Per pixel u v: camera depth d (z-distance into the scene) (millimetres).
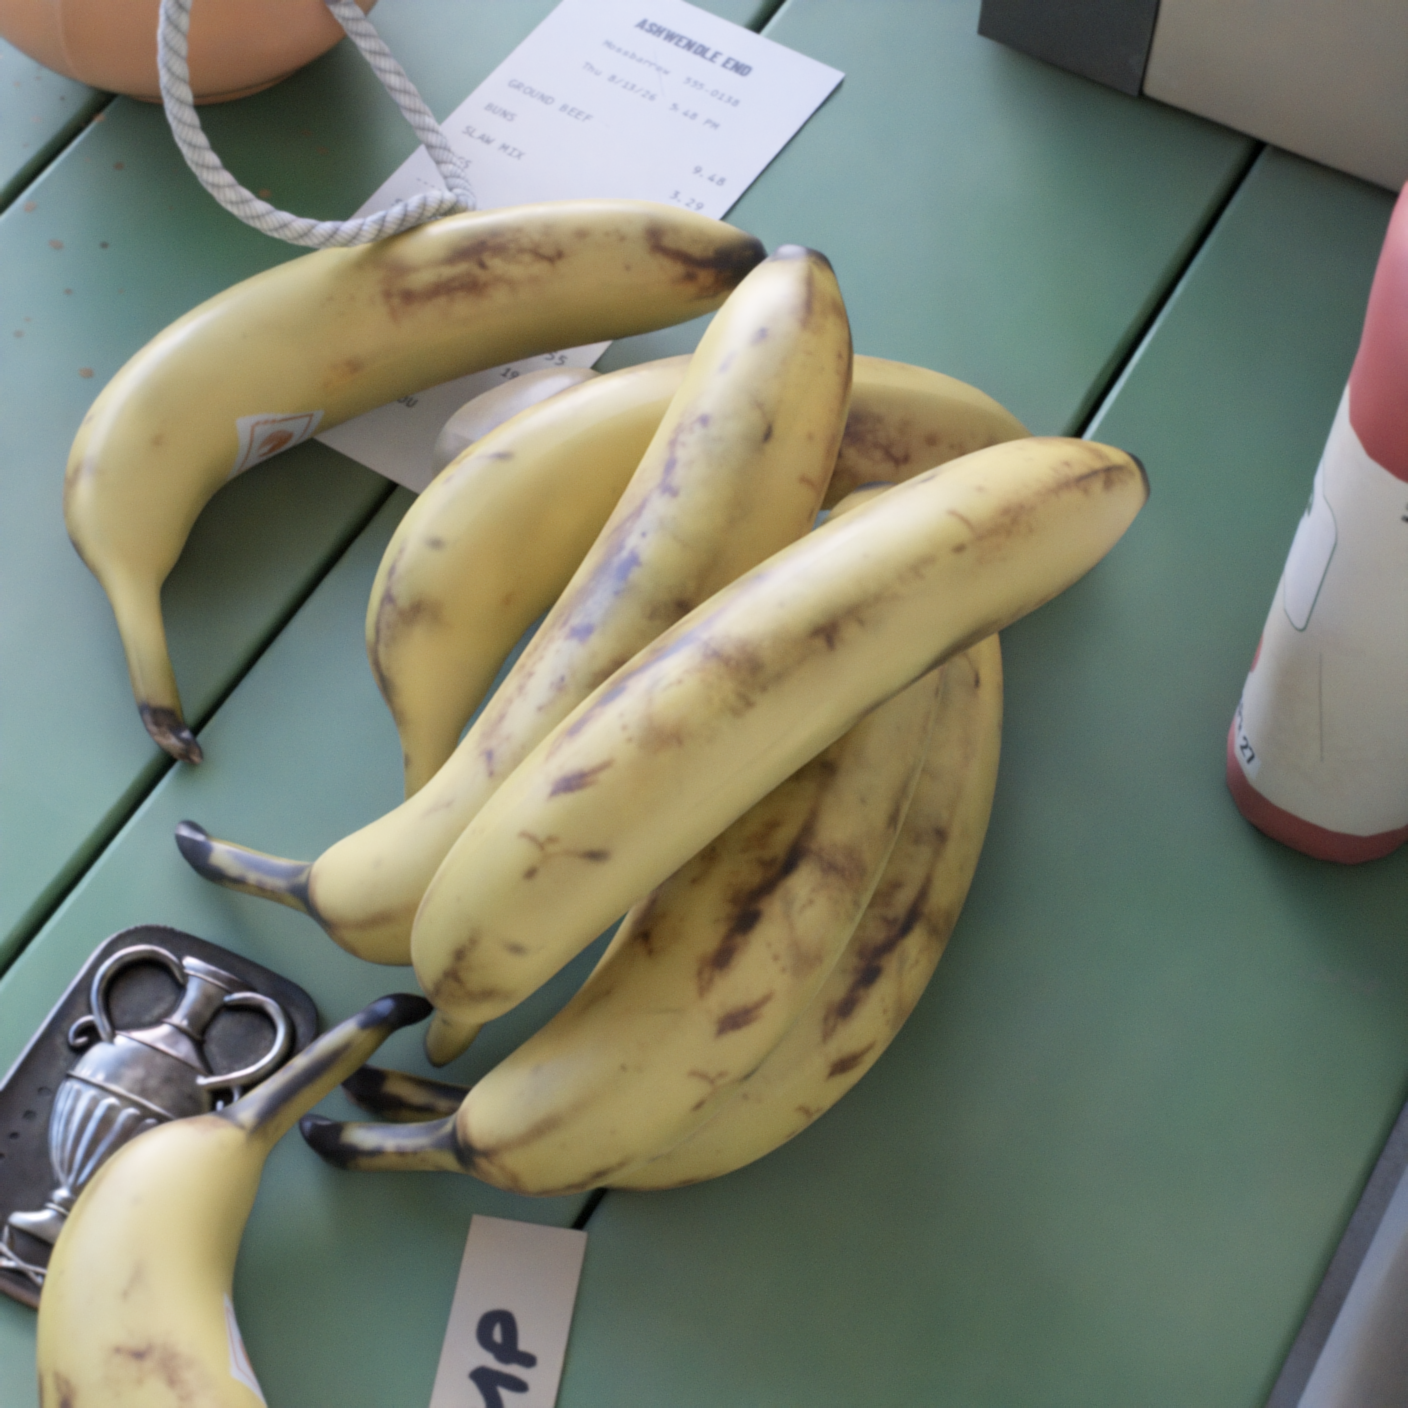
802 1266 544
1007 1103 564
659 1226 548
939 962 582
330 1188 552
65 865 594
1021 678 623
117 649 625
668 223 648
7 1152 553
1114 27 708
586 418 571
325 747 611
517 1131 506
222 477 633
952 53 737
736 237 652
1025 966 582
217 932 584
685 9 744
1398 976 581
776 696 484
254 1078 560
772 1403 528
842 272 692
